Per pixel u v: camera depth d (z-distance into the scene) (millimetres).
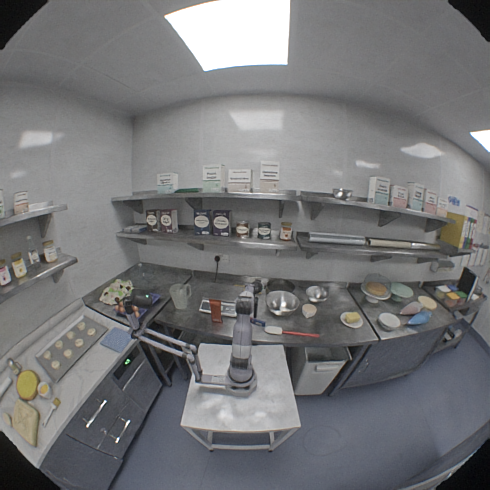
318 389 1021
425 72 304
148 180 1446
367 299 1207
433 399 540
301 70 747
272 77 869
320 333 920
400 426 498
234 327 534
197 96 1124
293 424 402
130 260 1567
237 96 1126
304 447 637
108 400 480
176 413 908
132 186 1489
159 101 1104
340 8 186
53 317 634
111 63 456
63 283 787
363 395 989
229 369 590
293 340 882
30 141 372
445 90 311
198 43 513
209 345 814
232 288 1296
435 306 897
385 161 1085
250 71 811
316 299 1168
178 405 990
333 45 453
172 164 1370
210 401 504
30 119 295
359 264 1371
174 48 516
